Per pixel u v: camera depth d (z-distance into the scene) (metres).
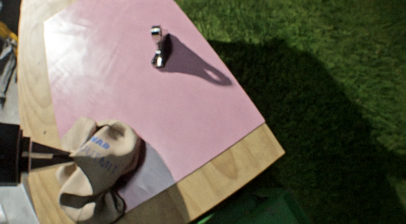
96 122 0.341
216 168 0.318
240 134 0.337
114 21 0.451
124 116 0.355
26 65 0.419
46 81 0.394
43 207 0.289
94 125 0.307
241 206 0.862
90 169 0.253
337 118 1.092
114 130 0.335
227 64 1.279
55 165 0.222
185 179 0.312
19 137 0.188
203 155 0.326
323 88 1.210
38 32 0.465
